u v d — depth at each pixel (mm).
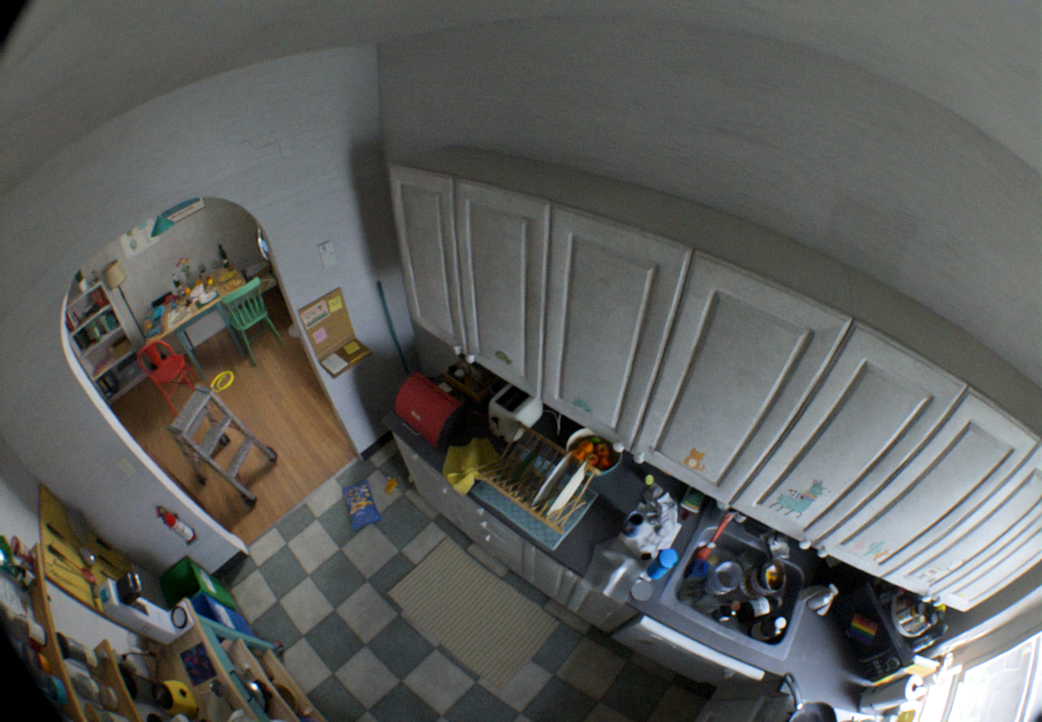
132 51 209
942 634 522
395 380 2590
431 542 2179
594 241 936
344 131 1537
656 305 910
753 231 904
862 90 577
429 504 2392
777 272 732
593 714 1379
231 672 758
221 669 702
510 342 1348
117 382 2575
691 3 533
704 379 926
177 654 644
